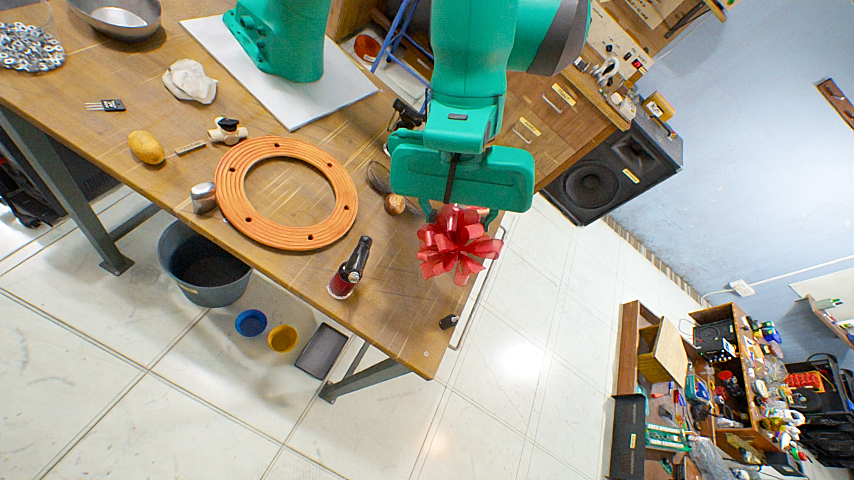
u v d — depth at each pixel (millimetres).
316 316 1414
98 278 1123
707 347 2479
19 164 899
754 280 2858
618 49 1838
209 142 621
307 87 772
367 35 2206
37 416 941
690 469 1974
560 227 2531
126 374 1063
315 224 657
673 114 2073
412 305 689
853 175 2092
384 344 628
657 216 2786
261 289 1353
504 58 348
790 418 2176
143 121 580
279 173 664
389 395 1429
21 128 622
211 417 1120
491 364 1741
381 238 718
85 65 570
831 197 2219
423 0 2323
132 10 644
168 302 1189
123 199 1248
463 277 491
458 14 312
